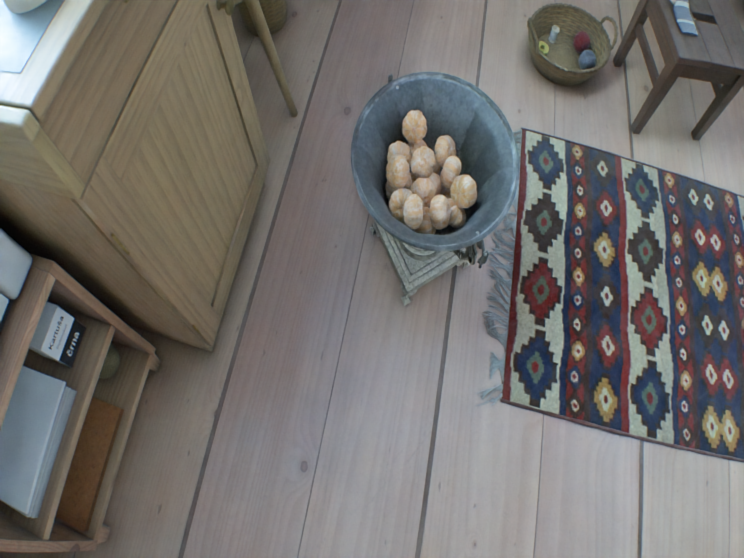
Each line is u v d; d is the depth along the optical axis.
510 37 1.489
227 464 1.004
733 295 1.160
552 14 1.453
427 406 1.056
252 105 1.005
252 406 1.051
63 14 0.458
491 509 0.978
